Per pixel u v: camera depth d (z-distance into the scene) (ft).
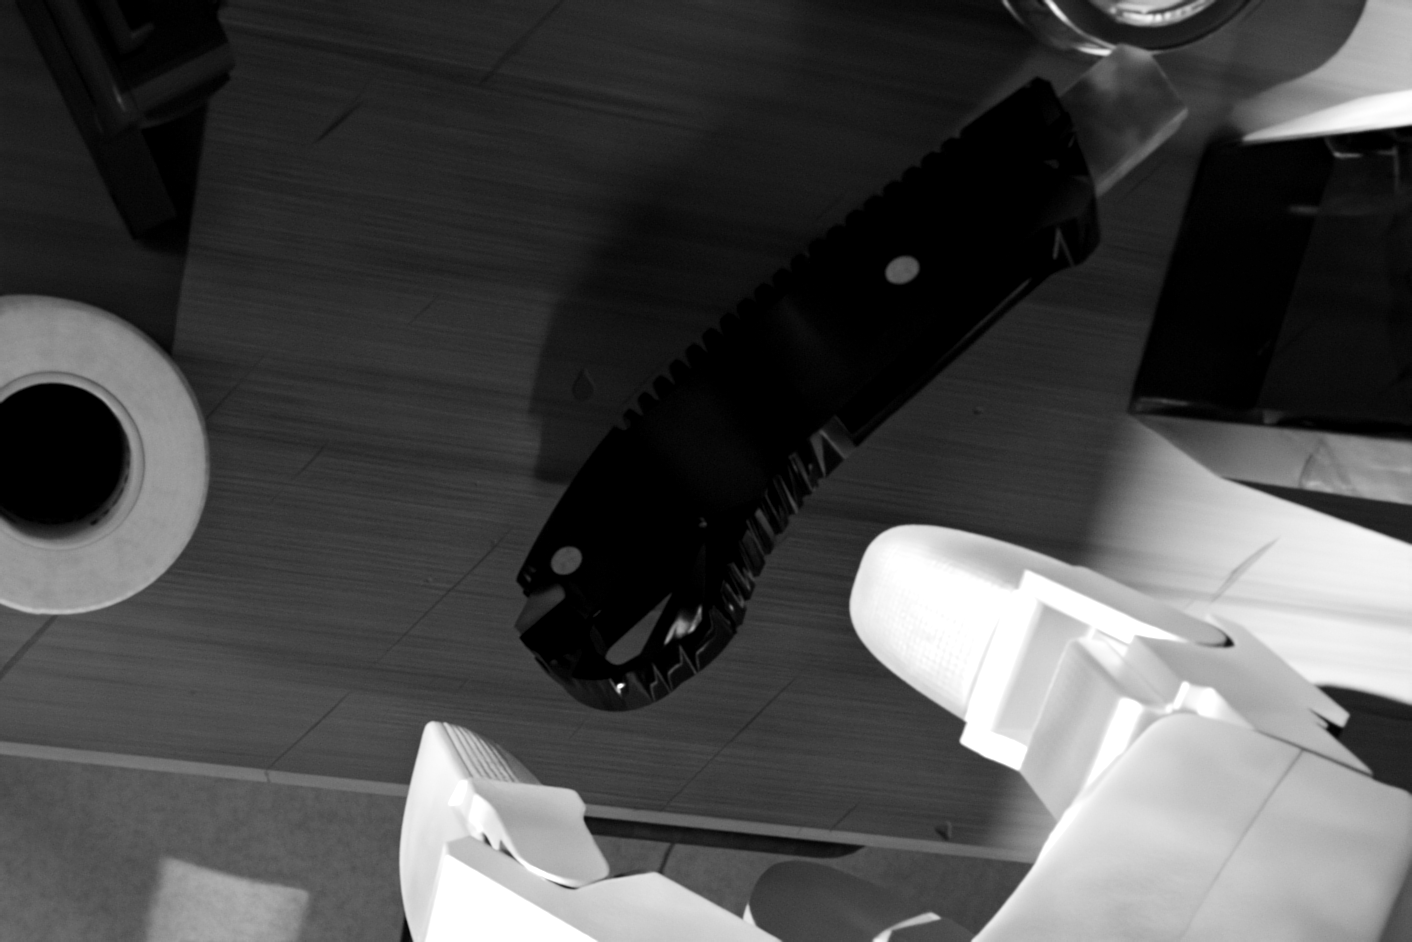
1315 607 1.384
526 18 1.170
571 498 1.213
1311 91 1.276
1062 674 0.875
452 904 0.745
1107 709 0.827
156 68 0.886
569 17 1.175
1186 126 1.267
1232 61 1.260
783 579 1.302
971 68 1.230
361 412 1.218
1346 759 0.761
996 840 1.388
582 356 1.234
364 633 1.258
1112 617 0.884
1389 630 1.401
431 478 1.238
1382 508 1.372
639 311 1.233
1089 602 0.892
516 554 1.262
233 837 4.204
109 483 1.055
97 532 0.967
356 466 1.227
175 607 1.230
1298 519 1.362
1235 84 1.265
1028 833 1.392
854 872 4.513
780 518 1.190
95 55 0.899
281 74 1.153
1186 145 1.270
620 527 1.193
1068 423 1.309
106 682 1.235
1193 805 0.678
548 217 1.206
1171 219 1.283
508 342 1.223
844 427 1.178
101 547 0.970
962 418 1.294
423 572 1.254
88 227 1.157
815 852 1.690
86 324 0.938
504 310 1.217
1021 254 1.159
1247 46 1.260
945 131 1.238
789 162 1.225
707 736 1.324
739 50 1.199
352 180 1.178
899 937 0.996
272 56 1.149
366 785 1.292
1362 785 0.712
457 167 1.187
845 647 1.324
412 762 1.289
